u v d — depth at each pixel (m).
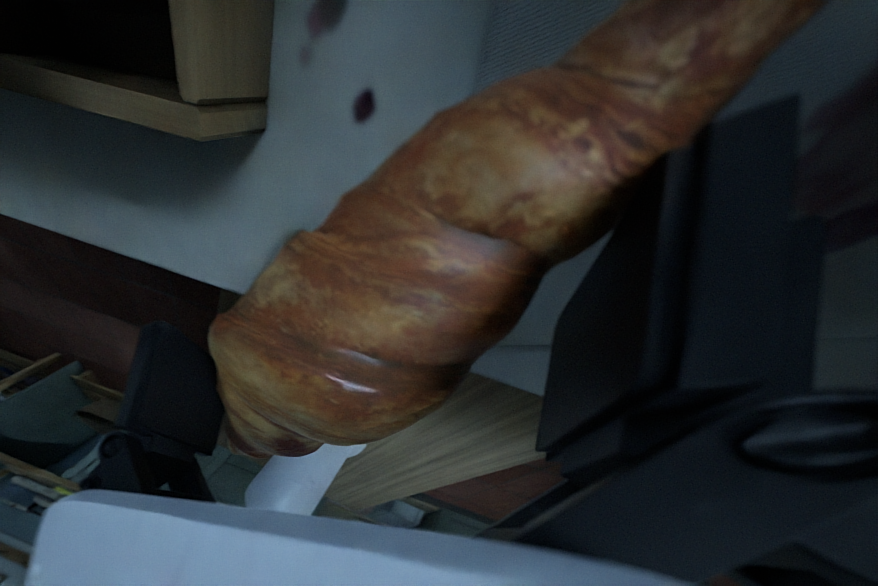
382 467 0.448
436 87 0.092
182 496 0.076
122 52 0.107
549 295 0.126
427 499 1.521
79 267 1.044
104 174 0.151
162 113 0.093
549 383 0.052
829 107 0.073
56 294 1.220
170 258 0.179
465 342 0.050
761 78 0.073
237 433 0.105
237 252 0.161
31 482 1.582
